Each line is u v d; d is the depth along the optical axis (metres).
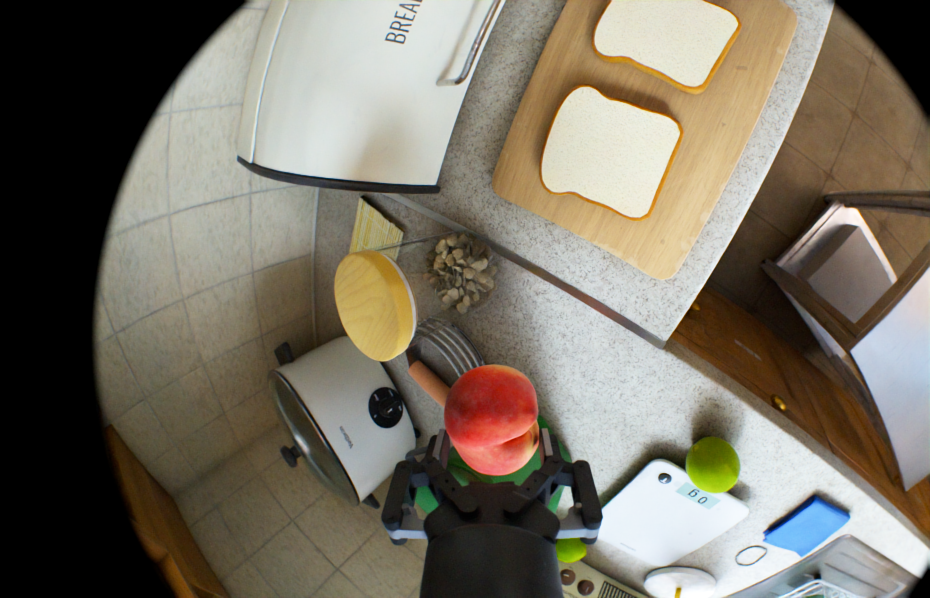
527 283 0.354
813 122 0.646
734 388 0.310
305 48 0.159
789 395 0.514
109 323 0.155
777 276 0.747
